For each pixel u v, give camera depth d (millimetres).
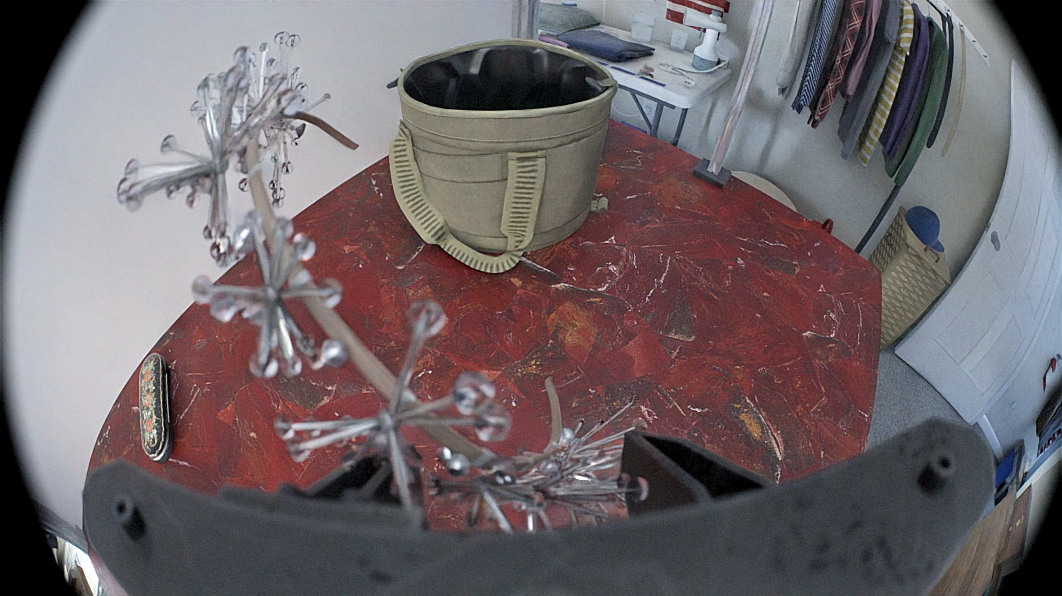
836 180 1366
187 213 362
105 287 258
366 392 381
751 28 1185
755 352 437
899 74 592
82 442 198
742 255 535
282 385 375
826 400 399
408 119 395
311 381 382
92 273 225
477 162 391
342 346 57
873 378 418
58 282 138
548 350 426
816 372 423
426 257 495
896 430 1185
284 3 309
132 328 327
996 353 832
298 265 58
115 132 183
